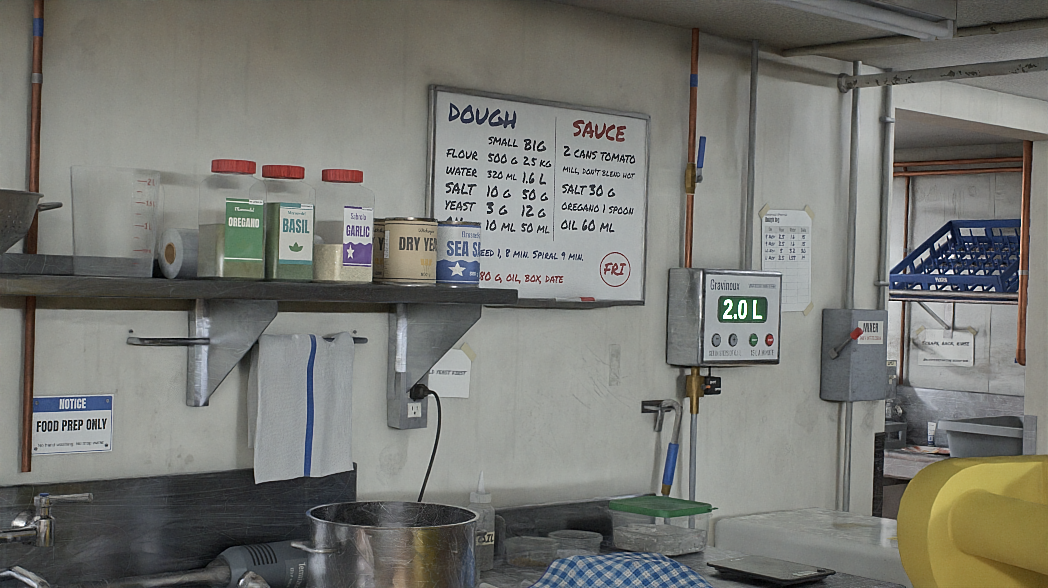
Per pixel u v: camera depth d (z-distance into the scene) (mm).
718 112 3689
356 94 2973
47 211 2557
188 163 2732
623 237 3464
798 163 3902
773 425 3864
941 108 4330
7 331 2516
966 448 5419
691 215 3578
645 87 3517
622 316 3487
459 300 2762
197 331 2722
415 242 2738
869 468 4146
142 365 2682
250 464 2836
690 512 3273
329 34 2927
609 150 3427
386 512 2649
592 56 3400
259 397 2763
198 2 2736
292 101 2875
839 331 3940
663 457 3592
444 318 2928
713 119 3678
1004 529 1553
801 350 3932
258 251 2508
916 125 5493
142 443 2686
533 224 3278
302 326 2904
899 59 3968
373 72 2999
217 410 2786
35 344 2549
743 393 3782
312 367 2840
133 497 2645
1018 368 5972
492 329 3225
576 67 3368
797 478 3936
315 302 2923
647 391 3549
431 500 3127
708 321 3520
